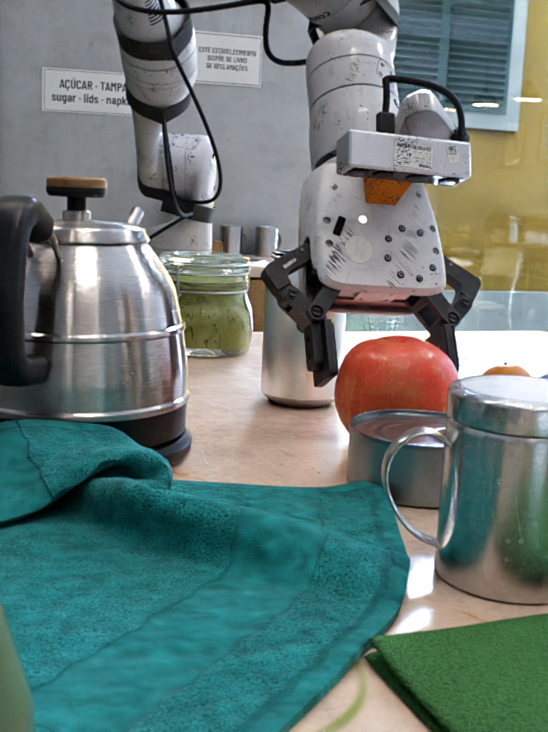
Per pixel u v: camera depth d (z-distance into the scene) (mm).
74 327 526
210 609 377
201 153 1278
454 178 643
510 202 6110
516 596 403
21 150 2635
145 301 548
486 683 317
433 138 684
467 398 404
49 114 2638
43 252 536
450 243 6041
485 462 400
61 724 292
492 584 406
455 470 414
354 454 548
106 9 2629
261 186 2853
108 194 2727
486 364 973
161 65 1097
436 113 654
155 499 434
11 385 498
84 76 2644
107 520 460
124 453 473
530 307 6283
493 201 6074
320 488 536
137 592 391
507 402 393
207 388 808
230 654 341
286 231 2902
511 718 297
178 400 577
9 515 452
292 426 693
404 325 6039
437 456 517
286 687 320
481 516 404
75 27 2614
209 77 2745
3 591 386
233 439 650
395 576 410
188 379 842
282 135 2842
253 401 767
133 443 516
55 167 2670
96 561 421
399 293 668
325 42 718
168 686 317
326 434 675
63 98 2639
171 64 1100
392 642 344
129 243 556
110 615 368
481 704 306
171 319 570
